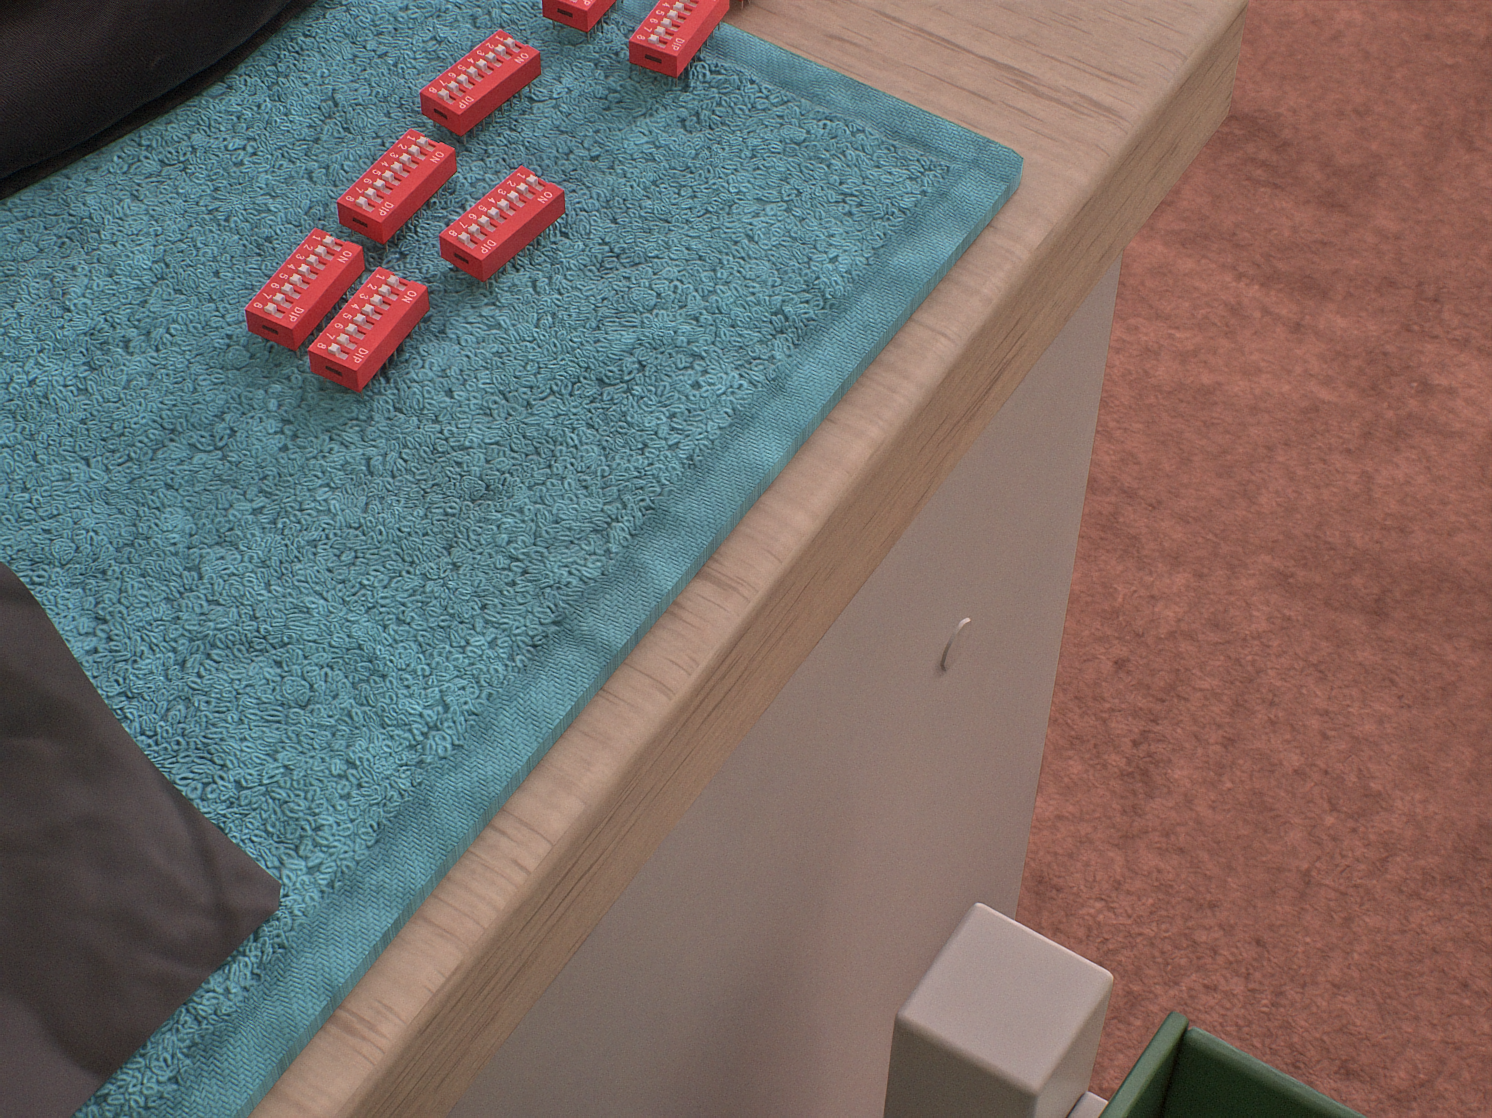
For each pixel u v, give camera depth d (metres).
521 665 0.452
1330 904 1.494
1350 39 1.913
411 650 0.453
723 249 0.508
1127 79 0.543
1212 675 1.585
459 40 0.541
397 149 0.508
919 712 0.597
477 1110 0.470
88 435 0.479
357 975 0.420
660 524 0.469
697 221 0.512
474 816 0.434
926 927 0.690
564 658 0.453
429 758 0.441
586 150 0.523
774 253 0.507
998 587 0.608
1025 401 0.564
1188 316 1.751
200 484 0.474
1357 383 1.719
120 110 0.517
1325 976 1.467
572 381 0.488
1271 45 1.907
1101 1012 0.554
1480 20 1.929
